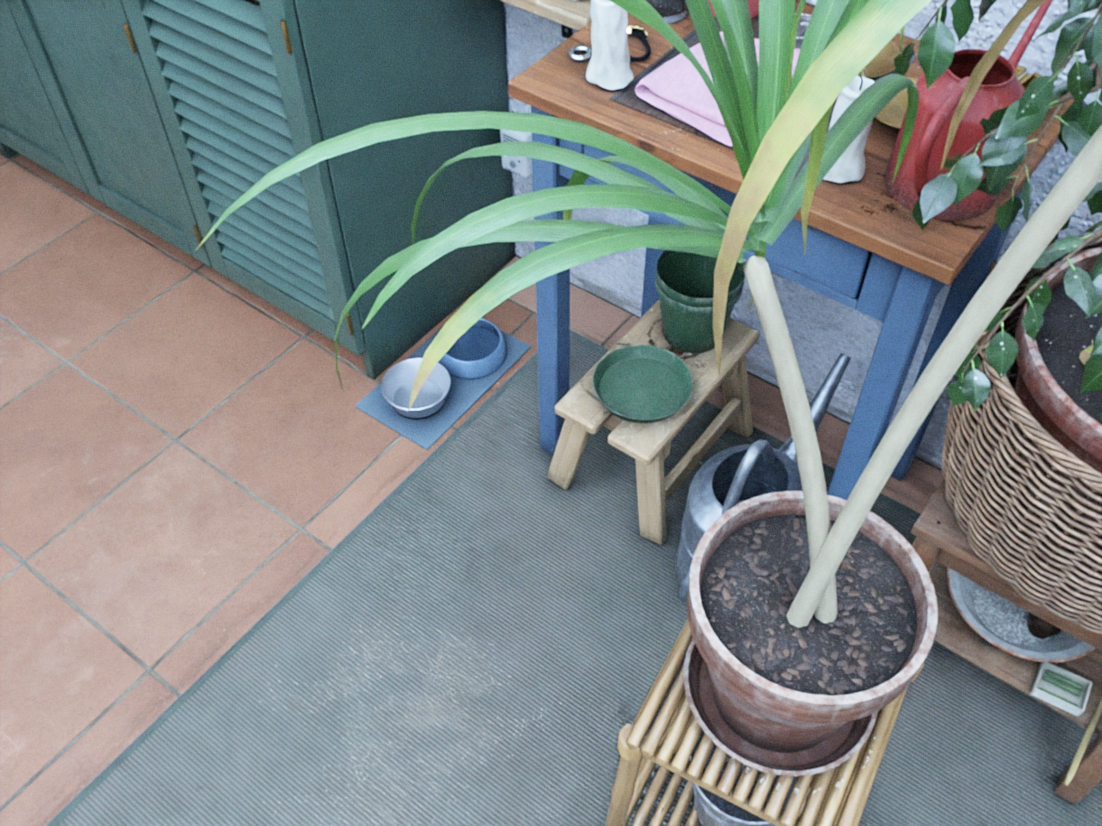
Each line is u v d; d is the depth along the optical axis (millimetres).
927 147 1044
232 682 1637
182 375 2060
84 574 1771
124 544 1809
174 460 1925
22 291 2220
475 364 2017
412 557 1779
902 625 955
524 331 2124
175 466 1916
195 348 2106
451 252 2056
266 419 1985
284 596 1734
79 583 1760
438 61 1755
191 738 1580
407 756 1557
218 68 1664
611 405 1669
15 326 2154
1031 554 1183
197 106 1754
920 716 1587
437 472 1894
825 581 898
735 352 1745
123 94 1908
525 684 1629
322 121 1598
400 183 1824
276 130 1647
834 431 1948
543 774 1537
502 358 2055
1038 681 1447
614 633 1683
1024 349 1158
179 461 1923
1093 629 1220
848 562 998
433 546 1793
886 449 767
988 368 1152
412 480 1883
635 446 1620
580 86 1335
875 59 1348
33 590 1753
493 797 1517
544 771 1540
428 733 1580
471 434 1949
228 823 1498
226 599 1738
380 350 2014
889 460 772
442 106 1820
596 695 1615
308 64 1523
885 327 1238
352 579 1753
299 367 2069
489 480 1881
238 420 1984
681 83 1303
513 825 1491
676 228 627
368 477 1894
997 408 1143
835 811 1035
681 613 1704
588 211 2042
